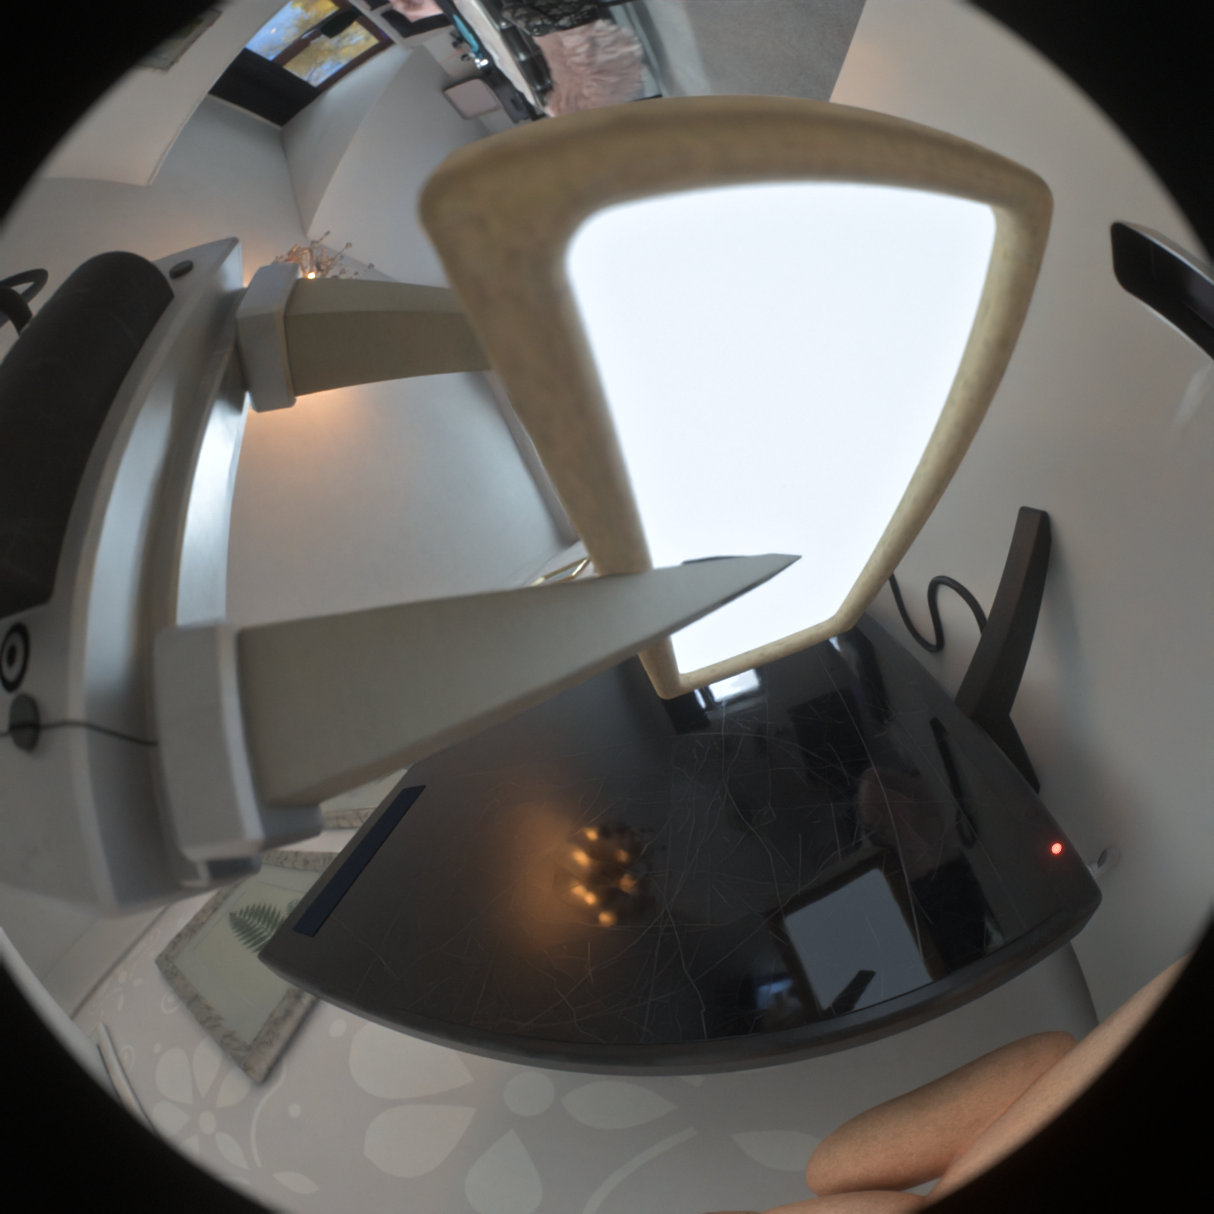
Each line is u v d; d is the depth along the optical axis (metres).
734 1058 0.069
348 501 1.916
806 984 0.083
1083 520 0.087
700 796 0.193
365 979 0.135
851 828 0.131
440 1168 0.081
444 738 0.051
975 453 0.149
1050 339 0.069
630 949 0.125
